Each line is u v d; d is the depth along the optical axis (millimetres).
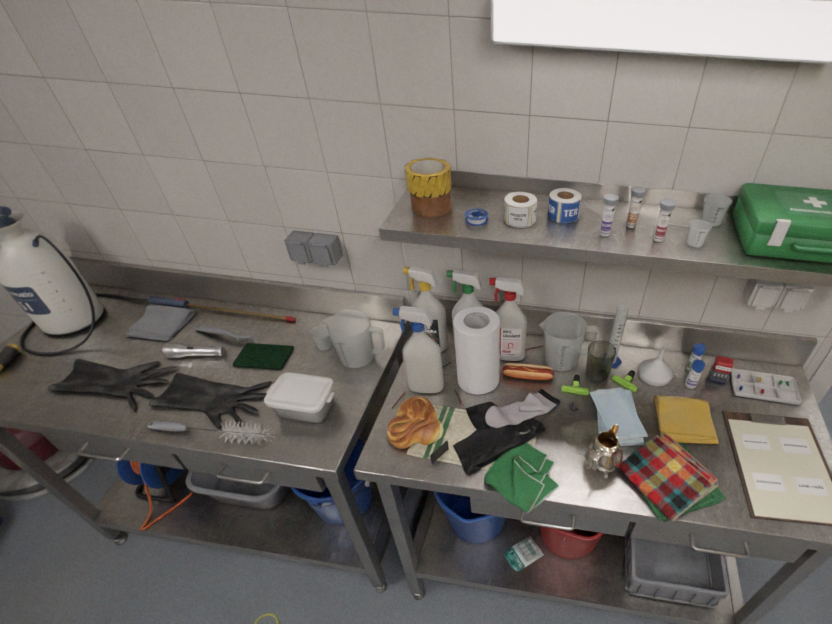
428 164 1151
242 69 1155
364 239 1432
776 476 1190
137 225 1532
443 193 1123
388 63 1096
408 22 1035
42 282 1410
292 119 1219
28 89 1276
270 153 1291
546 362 1466
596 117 1105
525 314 1505
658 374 1396
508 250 1092
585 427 1292
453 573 1651
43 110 1311
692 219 1168
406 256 1450
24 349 1473
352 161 1270
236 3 1062
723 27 881
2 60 1234
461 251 1408
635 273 1367
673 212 1191
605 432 1156
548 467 1199
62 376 1407
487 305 1504
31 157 1420
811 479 1186
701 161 1135
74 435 1288
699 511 1123
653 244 1082
